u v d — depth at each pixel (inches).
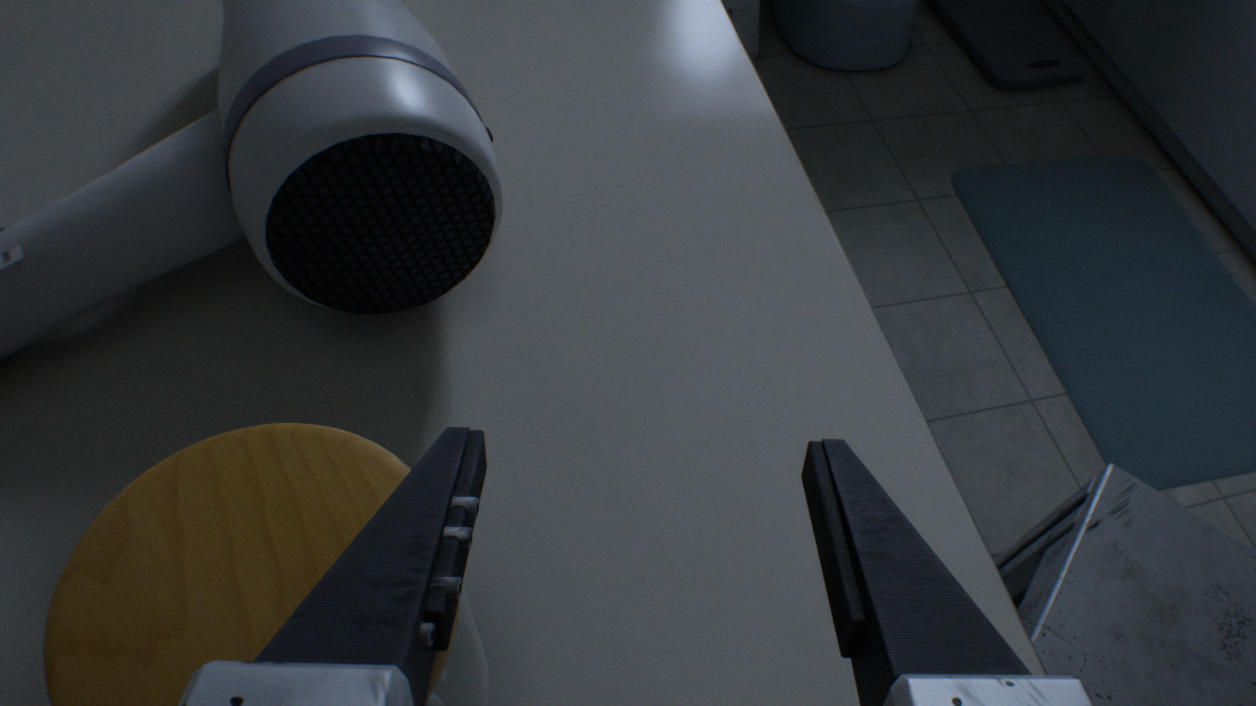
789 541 10.61
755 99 15.33
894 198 61.88
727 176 14.14
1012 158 65.70
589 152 14.15
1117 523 18.13
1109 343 55.83
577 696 9.34
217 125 10.59
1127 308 57.74
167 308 11.65
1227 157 61.41
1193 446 51.86
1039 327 56.10
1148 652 16.58
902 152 64.81
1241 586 17.57
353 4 10.60
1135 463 50.76
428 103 9.72
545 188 13.59
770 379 11.94
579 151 14.14
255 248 9.85
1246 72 58.70
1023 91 70.68
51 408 10.65
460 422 11.10
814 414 11.69
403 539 3.83
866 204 61.25
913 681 3.24
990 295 57.49
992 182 63.62
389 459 6.67
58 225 10.14
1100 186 64.54
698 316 12.44
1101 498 18.44
